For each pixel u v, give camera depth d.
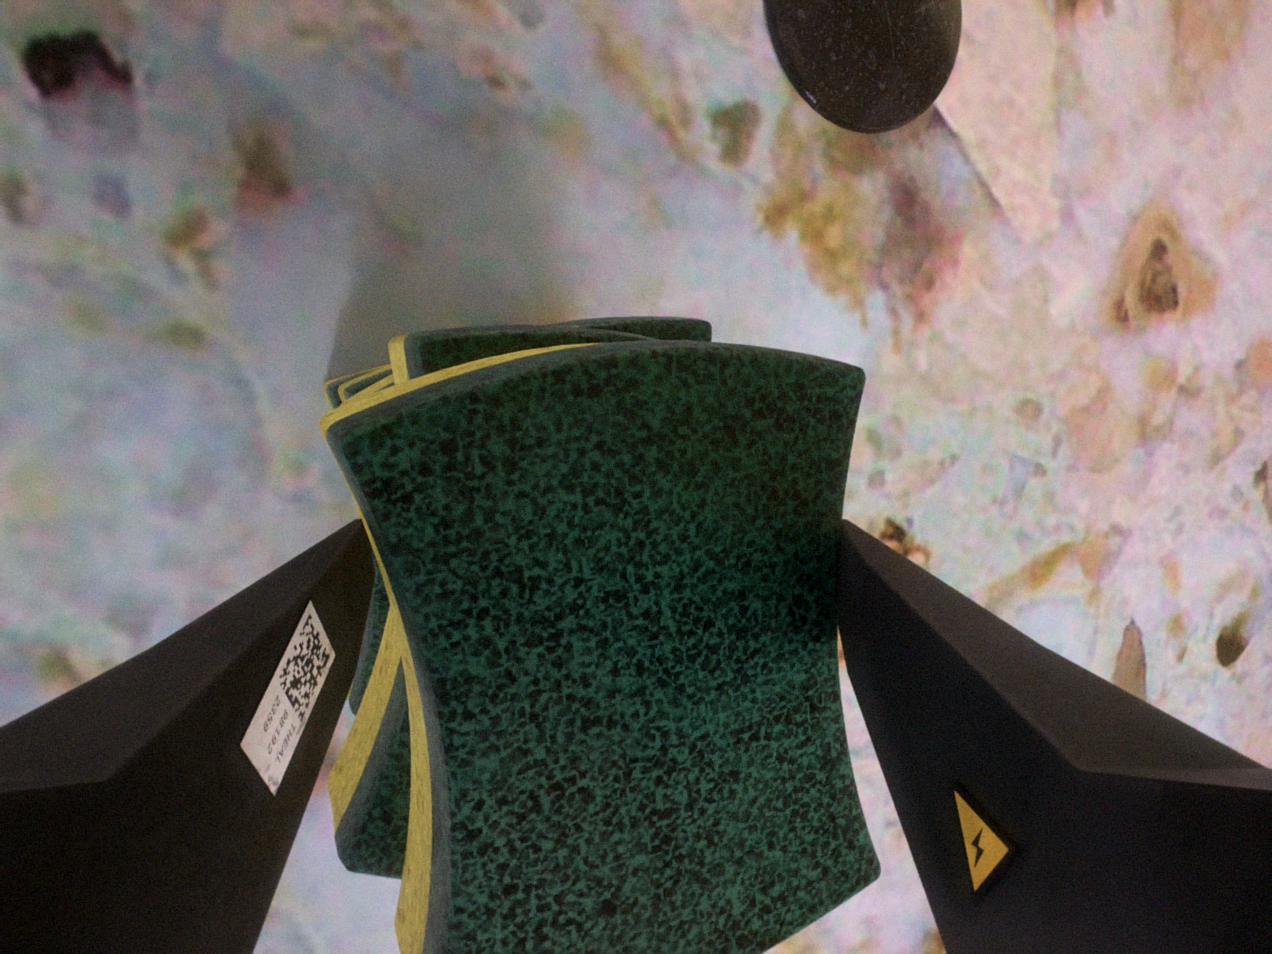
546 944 0.110
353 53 0.211
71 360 0.195
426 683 0.101
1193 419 0.357
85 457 0.199
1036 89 0.301
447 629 0.099
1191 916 0.062
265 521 0.216
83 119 0.191
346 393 0.173
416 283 0.224
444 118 0.222
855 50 0.260
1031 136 0.303
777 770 0.121
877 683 0.110
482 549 0.099
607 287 0.246
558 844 0.109
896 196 0.282
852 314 0.281
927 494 0.303
